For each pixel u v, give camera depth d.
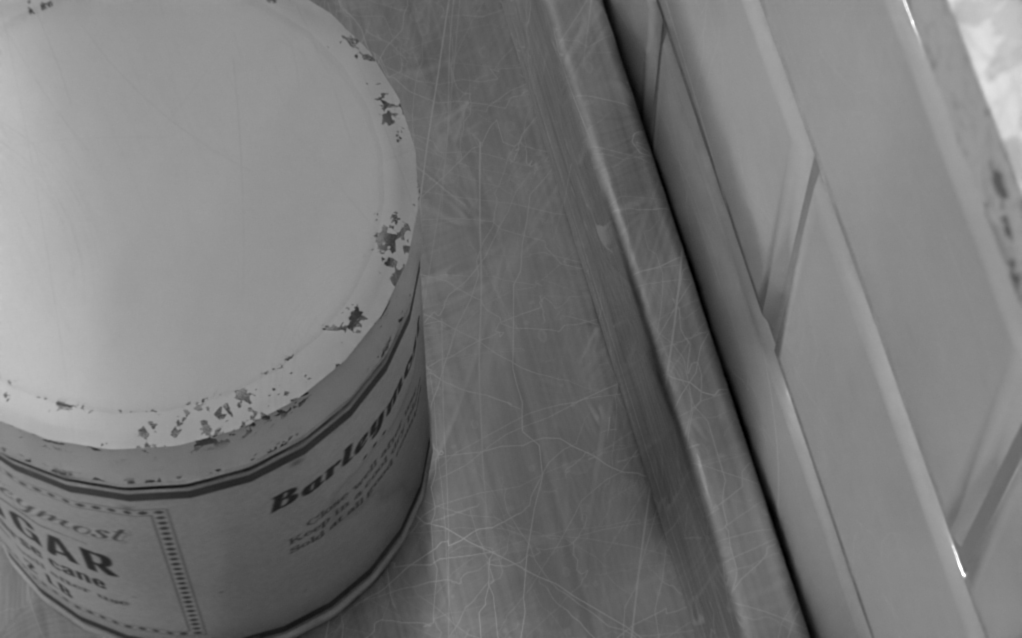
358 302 0.500
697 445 0.563
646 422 0.603
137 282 0.502
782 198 0.485
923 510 0.439
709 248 0.563
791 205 0.482
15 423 0.491
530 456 0.627
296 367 0.494
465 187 0.656
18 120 0.517
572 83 0.600
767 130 0.483
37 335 0.498
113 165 0.512
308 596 0.590
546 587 0.613
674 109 0.564
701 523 0.562
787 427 0.529
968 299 0.383
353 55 0.522
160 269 0.503
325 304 0.500
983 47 0.248
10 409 0.491
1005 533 0.393
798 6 0.440
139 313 0.500
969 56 0.249
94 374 0.494
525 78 0.663
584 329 0.640
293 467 0.521
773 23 0.460
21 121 0.516
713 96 0.522
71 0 0.528
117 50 0.523
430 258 0.648
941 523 0.434
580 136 0.599
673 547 0.607
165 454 0.493
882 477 0.461
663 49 0.561
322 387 0.498
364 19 0.676
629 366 0.608
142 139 0.515
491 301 0.643
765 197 0.498
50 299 0.501
